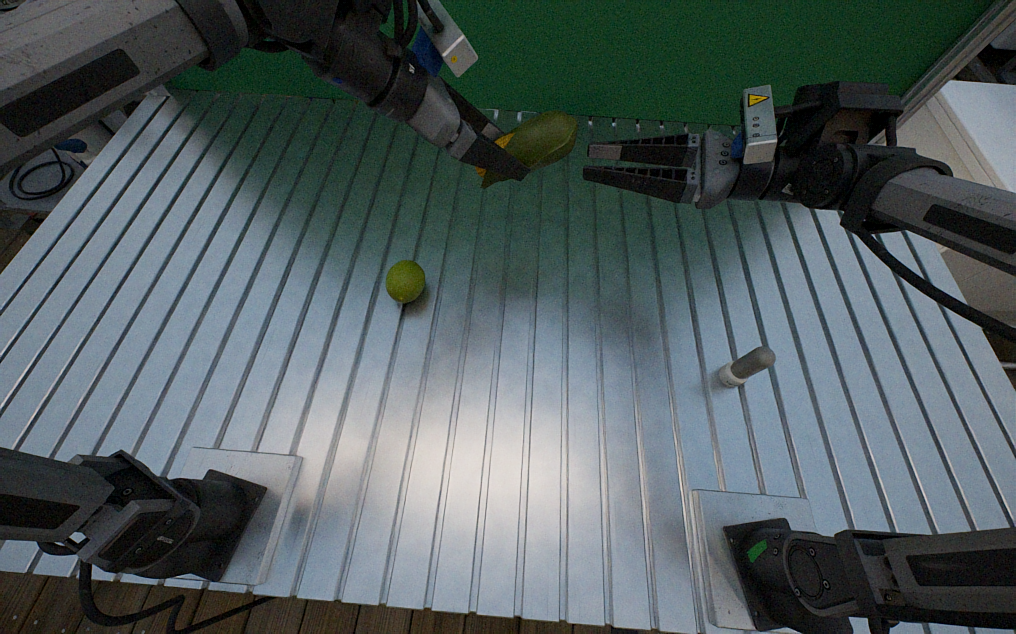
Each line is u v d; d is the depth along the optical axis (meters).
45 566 0.444
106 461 0.336
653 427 0.530
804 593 0.336
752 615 0.418
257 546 0.442
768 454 0.516
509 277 0.639
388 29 0.711
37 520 0.254
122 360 0.560
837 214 0.717
